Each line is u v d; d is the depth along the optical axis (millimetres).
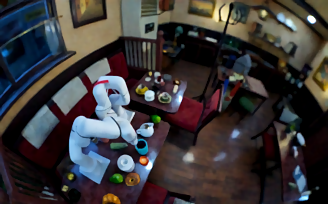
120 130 529
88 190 554
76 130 406
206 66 3250
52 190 450
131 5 1116
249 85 1781
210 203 1001
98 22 986
